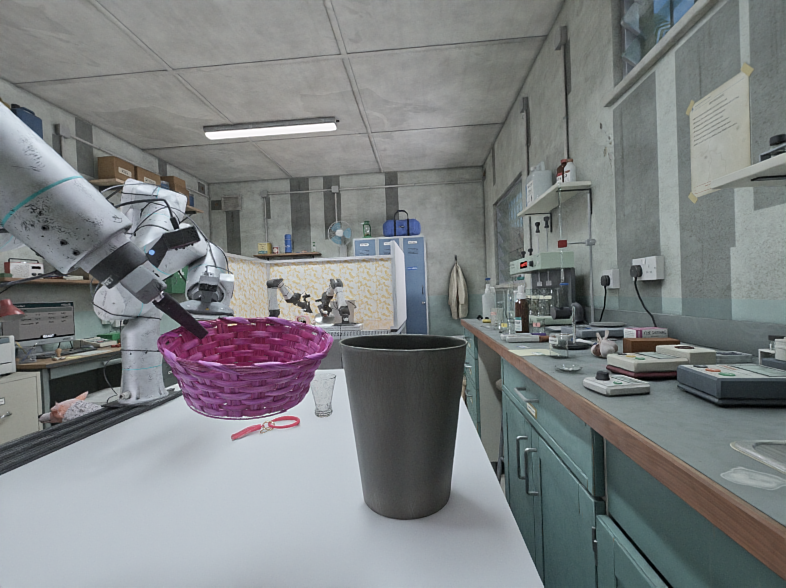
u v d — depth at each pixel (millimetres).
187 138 3648
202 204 4931
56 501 720
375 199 4902
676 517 470
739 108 987
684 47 1180
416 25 2223
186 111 3128
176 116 3206
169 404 1369
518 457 1067
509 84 2905
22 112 2522
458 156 4422
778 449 425
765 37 909
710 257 1106
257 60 2493
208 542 580
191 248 961
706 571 422
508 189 3617
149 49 2333
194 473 814
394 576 496
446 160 4541
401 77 2754
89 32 2178
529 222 2847
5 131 378
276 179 5003
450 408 614
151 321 1361
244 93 2888
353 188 4901
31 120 2582
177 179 4094
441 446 615
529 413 1045
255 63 2512
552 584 907
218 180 4968
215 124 3380
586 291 1940
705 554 423
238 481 771
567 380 782
